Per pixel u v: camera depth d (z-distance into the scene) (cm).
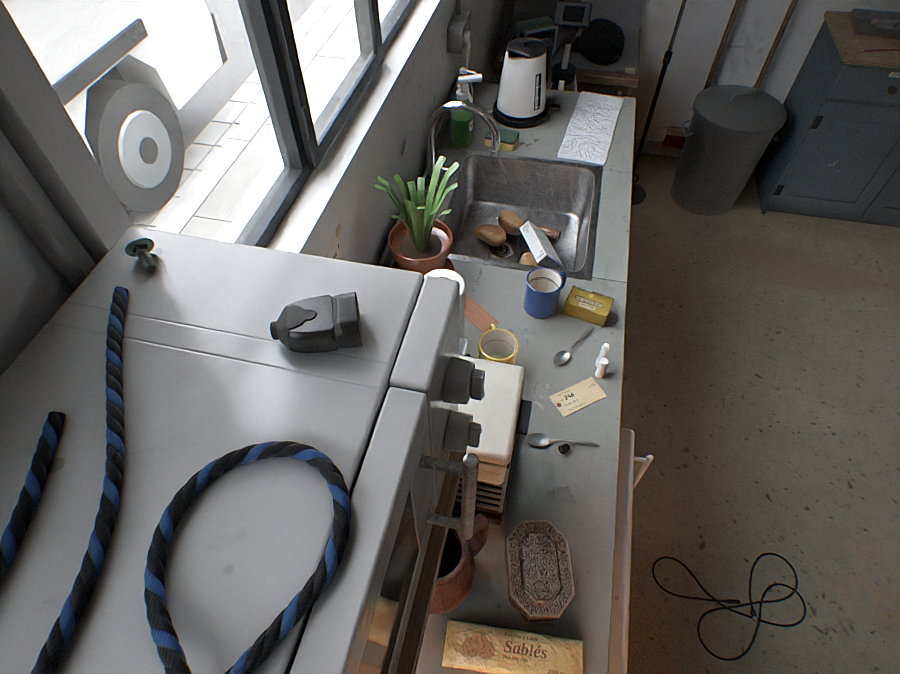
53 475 36.7
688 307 248.8
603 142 173.0
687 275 260.7
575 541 99.4
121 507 35.3
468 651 86.4
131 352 42.8
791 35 258.7
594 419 114.3
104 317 45.0
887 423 211.4
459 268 141.6
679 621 172.1
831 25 239.4
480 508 99.6
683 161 276.7
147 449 37.7
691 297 252.4
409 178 158.7
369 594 32.5
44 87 44.6
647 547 185.9
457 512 101.1
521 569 90.3
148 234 51.0
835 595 175.4
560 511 102.8
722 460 204.0
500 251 168.3
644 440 209.7
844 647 166.7
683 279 259.2
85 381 41.2
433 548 58.2
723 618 172.3
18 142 41.6
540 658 85.4
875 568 180.0
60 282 49.4
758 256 266.4
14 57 41.9
